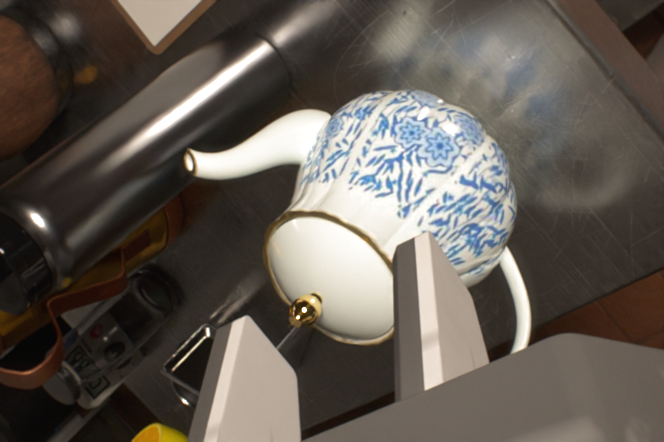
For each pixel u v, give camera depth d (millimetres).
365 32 620
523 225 642
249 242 814
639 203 581
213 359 181
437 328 149
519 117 593
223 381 171
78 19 768
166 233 824
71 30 781
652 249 595
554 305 668
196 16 689
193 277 891
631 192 579
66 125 863
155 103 593
